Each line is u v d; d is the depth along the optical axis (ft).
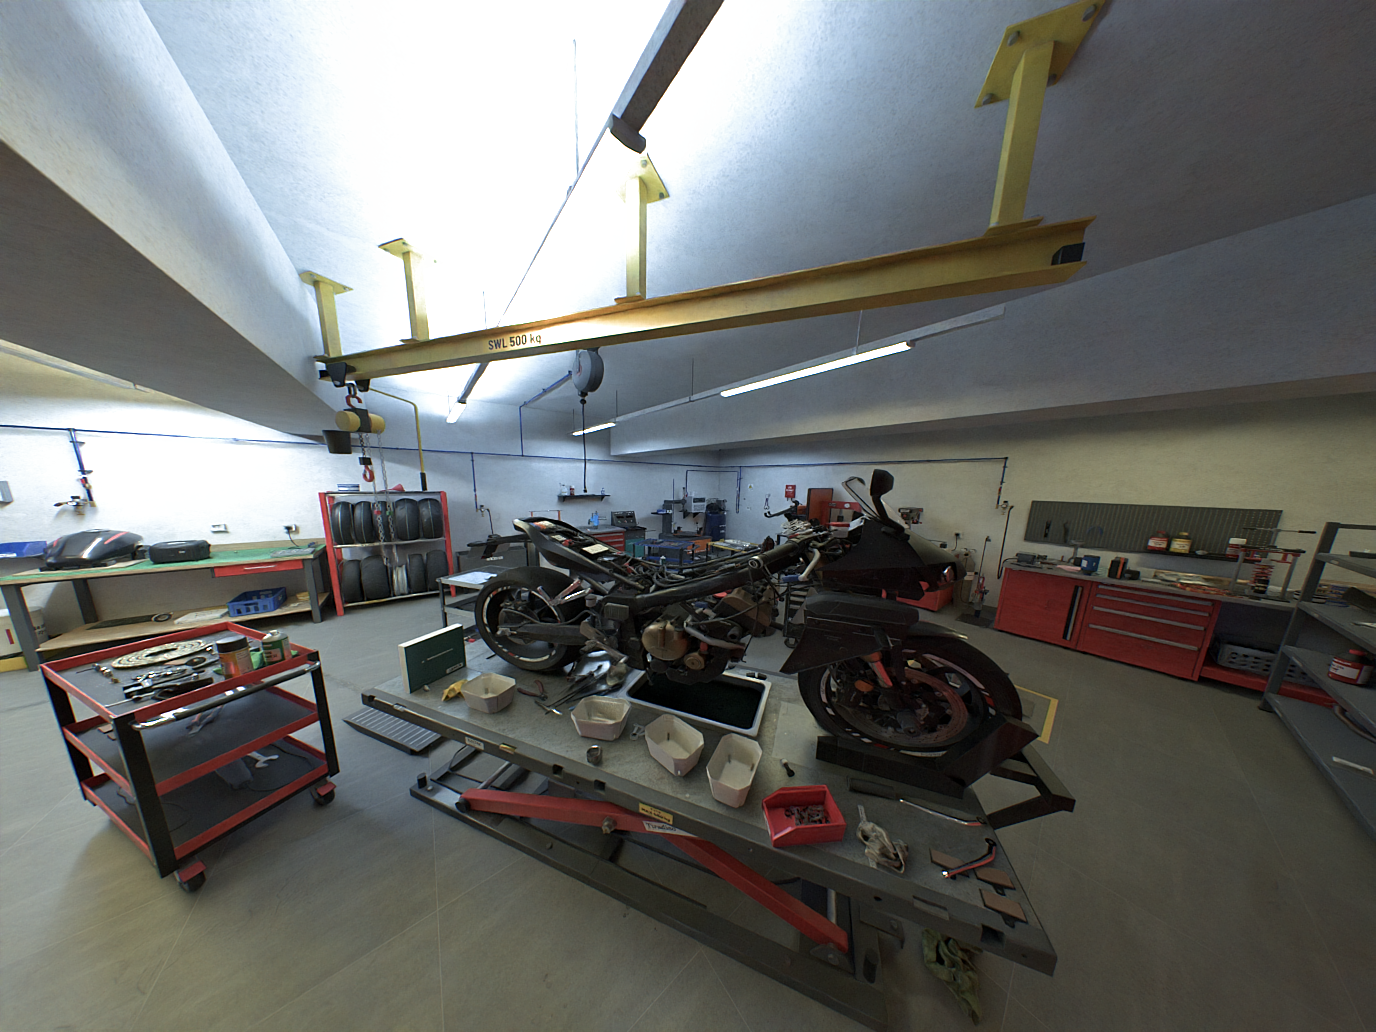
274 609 9.967
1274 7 2.183
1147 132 2.960
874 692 3.299
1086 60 2.471
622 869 3.835
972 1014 2.910
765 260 4.757
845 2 2.197
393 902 3.604
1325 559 6.198
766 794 3.079
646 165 3.305
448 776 5.133
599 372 7.691
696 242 4.425
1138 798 4.981
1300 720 6.130
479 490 14.239
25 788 4.814
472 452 13.665
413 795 4.778
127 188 1.963
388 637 9.518
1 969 3.069
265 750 4.946
